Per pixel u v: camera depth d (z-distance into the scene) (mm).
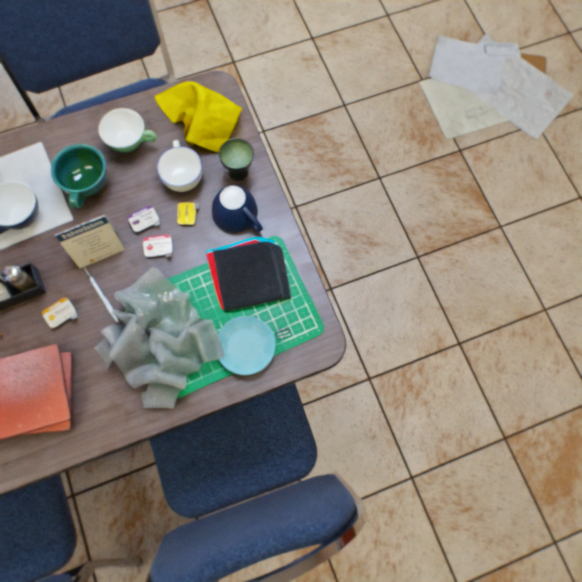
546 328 1987
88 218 1253
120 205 1264
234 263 1210
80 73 1592
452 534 1780
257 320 1171
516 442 1869
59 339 1172
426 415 1887
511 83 2275
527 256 2065
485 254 2062
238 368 1149
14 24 1408
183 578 947
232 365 1151
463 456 1853
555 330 1987
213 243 1243
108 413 1130
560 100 2263
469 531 1784
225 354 1160
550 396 1917
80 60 1558
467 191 2135
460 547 1770
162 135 1319
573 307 2011
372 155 2170
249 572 1733
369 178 2140
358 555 1756
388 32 2342
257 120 2203
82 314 1188
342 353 1179
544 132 2221
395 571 1745
